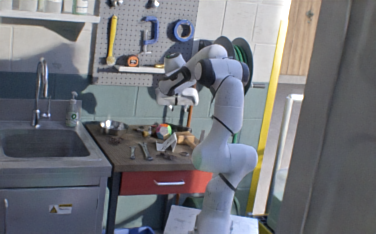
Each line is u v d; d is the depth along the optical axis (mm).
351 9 940
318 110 1000
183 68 2385
